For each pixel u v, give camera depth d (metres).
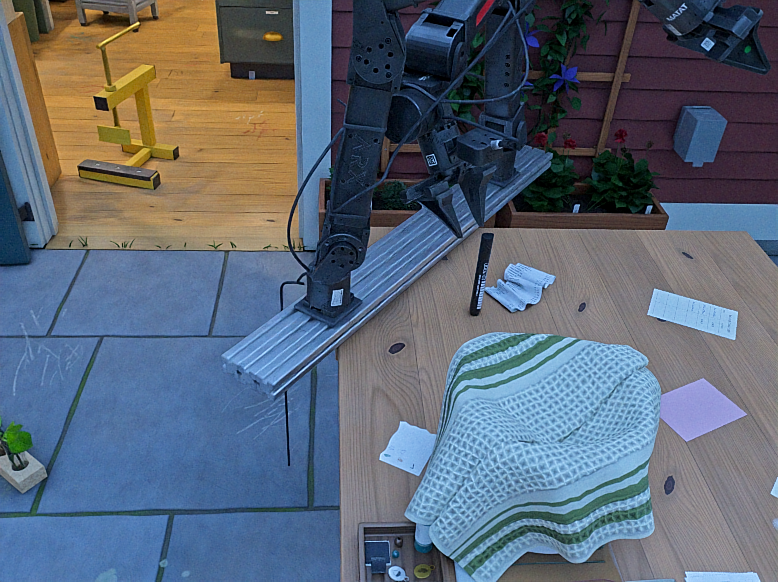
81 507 1.634
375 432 0.878
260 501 1.671
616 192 2.264
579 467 0.663
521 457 0.665
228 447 1.795
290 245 0.895
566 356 0.801
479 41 2.057
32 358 2.014
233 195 2.803
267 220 2.668
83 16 4.303
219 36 3.615
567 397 0.778
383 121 0.833
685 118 2.271
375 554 0.735
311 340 0.966
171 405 1.899
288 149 3.151
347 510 0.785
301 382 1.994
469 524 0.693
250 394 1.946
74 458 1.743
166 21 4.502
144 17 4.544
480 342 0.804
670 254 1.239
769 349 1.046
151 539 1.577
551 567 0.740
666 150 2.397
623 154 2.175
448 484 0.689
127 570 1.515
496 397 0.766
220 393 1.943
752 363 1.019
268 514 1.645
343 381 0.946
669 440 0.893
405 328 1.041
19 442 1.604
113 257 2.427
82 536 1.575
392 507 0.792
